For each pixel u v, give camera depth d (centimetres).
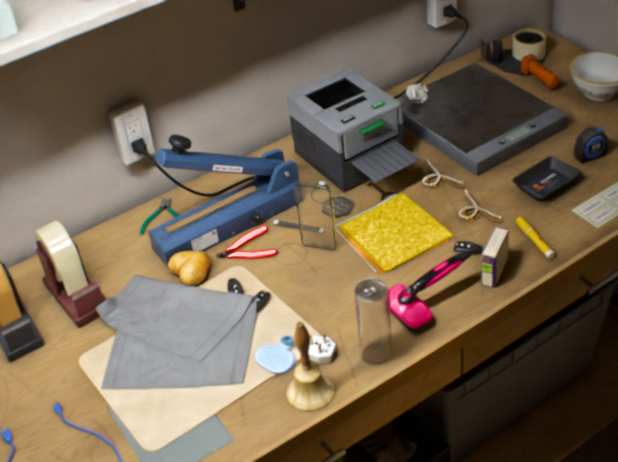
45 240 171.3
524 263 175.1
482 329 166.3
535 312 180.2
